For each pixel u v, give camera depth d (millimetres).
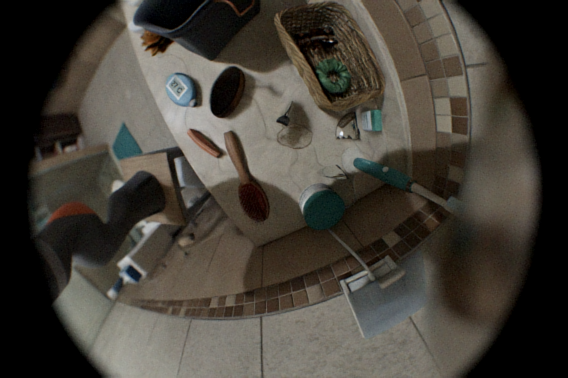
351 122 237
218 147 253
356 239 259
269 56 182
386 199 298
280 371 97
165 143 912
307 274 248
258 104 226
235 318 214
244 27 141
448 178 147
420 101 138
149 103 710
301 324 162
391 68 144
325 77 188
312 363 98
